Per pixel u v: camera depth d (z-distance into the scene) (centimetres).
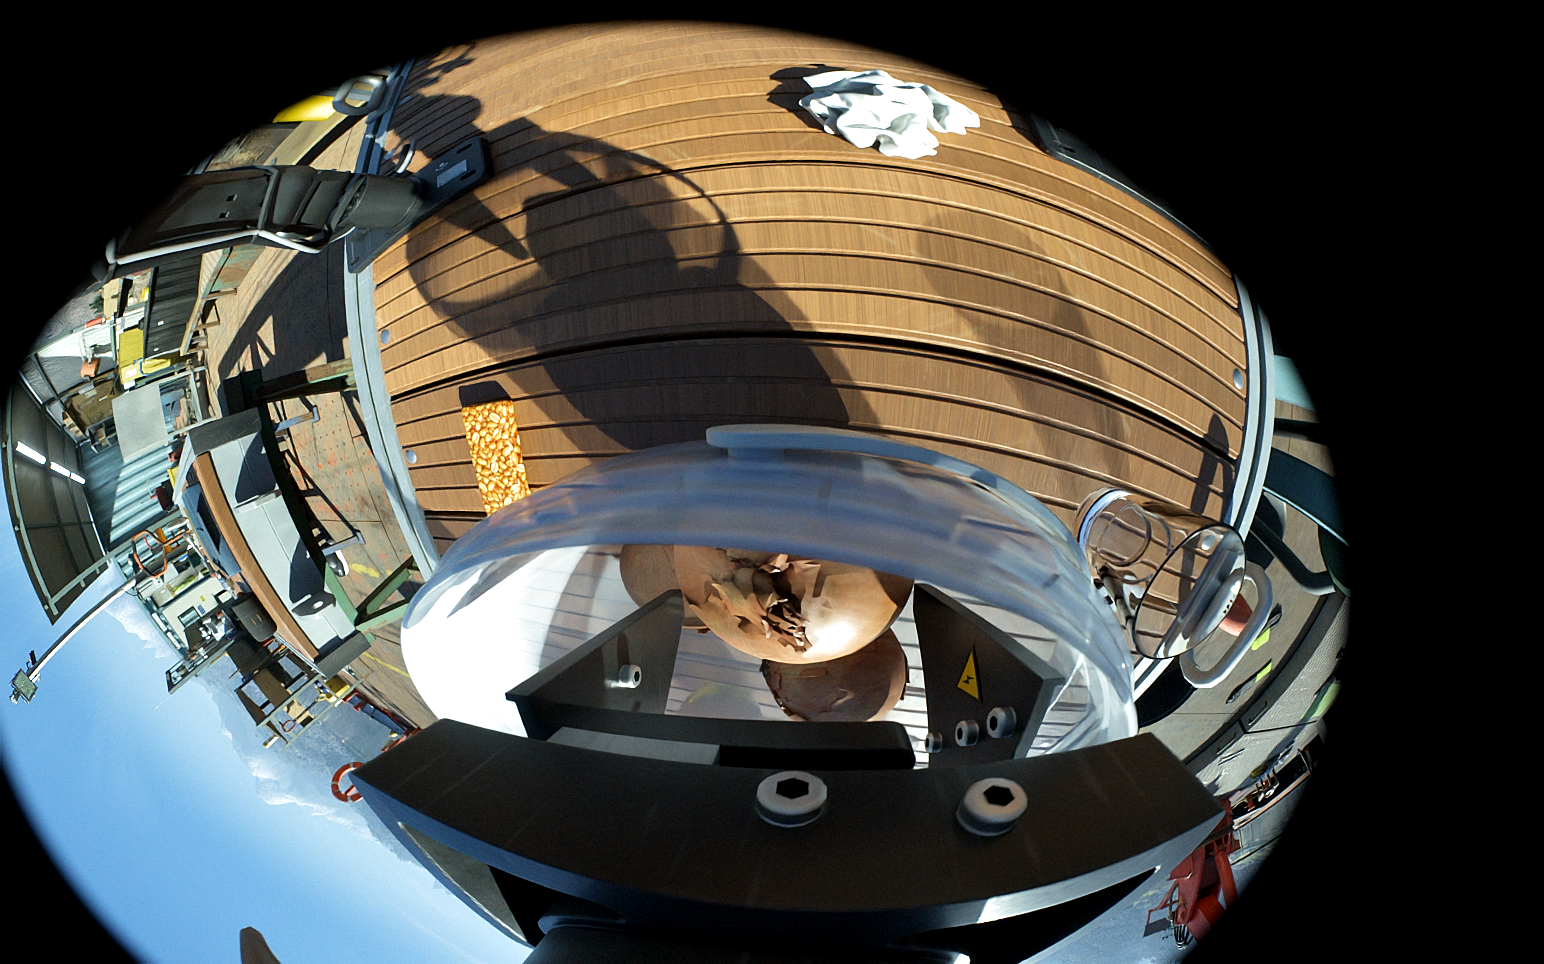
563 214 12.7
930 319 11.9
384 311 20.4
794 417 18.6
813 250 11.6
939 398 14.7
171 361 108.7
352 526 157.3
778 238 11.5
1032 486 14.9
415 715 363.9
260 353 103.1
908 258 9.9
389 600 189.3
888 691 14.1
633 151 8.1
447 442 27.9
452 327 20.5
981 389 13.2
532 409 23.5
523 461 26.7
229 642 250.4
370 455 119.3
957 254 8.3
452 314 19.7
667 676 11.0
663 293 15.9
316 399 110.4
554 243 14.5
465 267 16.6
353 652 63.2
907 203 7.0
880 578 8.2
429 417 27.0
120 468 186.7
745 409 19.2
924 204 6.6
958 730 5.6
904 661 15.3
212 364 127.5
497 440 24.5
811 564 8.2
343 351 89.7
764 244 12.0
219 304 82.4
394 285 18.4
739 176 8.8
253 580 42.5
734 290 14.7
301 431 128.0
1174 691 37.9
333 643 59.7
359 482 132.7
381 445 31.1
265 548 44.0
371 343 23.0
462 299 18.6
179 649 366.3
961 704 6.2
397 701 359.8
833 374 16.1
